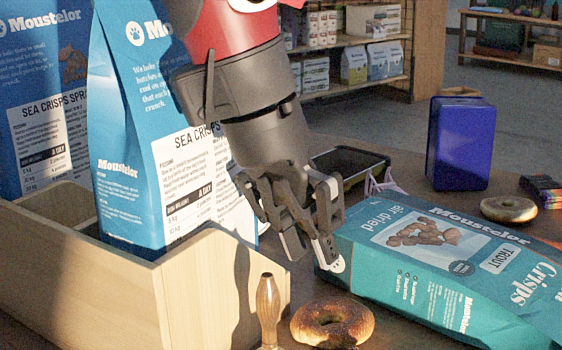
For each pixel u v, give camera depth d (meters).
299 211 0.533
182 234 0.574
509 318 0.647
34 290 0.665
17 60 0.652
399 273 0.730
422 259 0.724
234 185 0.642
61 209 0.708
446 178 1.122
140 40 0.517
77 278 0.593
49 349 0.678
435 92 4.633
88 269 0.574
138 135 0.507
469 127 1.082
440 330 0.709
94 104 0.529
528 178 1.118
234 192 0.643
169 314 0.545
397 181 1.189
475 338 0.676
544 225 0.991
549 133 3.780
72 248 0.578
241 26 0.460
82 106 0.734
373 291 0.771
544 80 5.371
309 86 3.818
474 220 0.823
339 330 0.689
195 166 0.571
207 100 0.486
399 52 4.295
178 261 0.543
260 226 0.964
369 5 4.124
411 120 4.026
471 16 5.676
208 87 0.480
